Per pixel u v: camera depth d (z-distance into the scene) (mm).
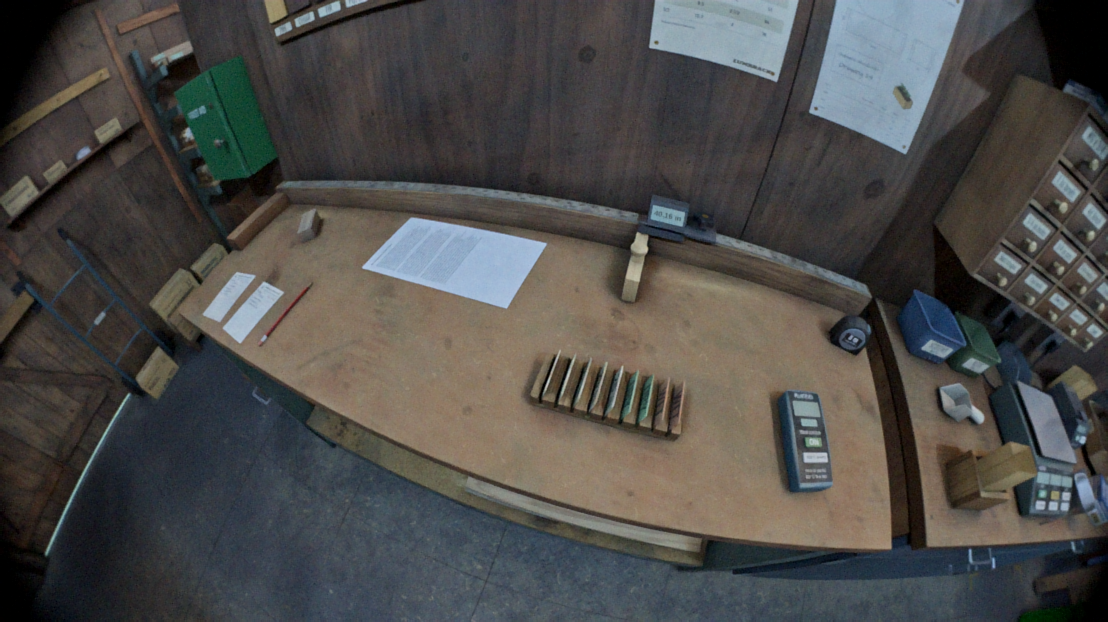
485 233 699
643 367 510
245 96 589
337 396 469
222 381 1419
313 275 635
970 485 277
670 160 572
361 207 784
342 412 453
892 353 506
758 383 491
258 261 679
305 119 672
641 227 612
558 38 448
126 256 1110
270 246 715
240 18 419
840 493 372
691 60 418
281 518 1047
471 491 971
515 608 949
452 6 423
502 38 465
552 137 605
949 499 310
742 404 470
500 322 558
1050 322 251
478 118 607
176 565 778
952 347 429
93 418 969
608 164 619
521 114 581
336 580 937
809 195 513
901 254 497
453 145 670
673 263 651
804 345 536
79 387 872
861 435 424
